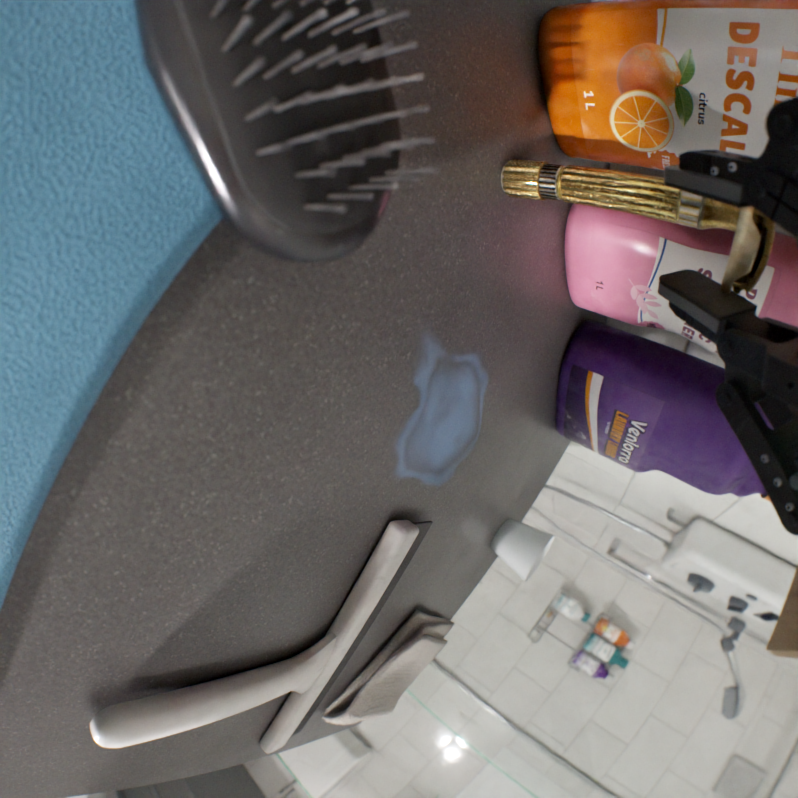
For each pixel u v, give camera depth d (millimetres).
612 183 135
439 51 116
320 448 159
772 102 89
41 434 75
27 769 91
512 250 208
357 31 69
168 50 52
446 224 160
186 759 177
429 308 174
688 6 90
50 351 71
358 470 184
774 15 67
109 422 92
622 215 215
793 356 71
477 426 262
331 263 127
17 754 87
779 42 71
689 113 123
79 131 58
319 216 88
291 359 131
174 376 103
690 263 193
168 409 105
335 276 130
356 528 203
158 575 121
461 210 163
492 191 174
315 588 199
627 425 322
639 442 324
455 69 125
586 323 348
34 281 63
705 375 264
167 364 100
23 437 71
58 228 63
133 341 90
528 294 244
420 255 156
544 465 467
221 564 143
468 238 175
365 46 58
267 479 144
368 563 224
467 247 177
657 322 251
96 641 108
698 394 260
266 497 147
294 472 153
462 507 306
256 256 107
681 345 380
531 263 231
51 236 63
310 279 124
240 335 114
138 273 81
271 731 231
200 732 177
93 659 109
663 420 286
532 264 233
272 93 66
